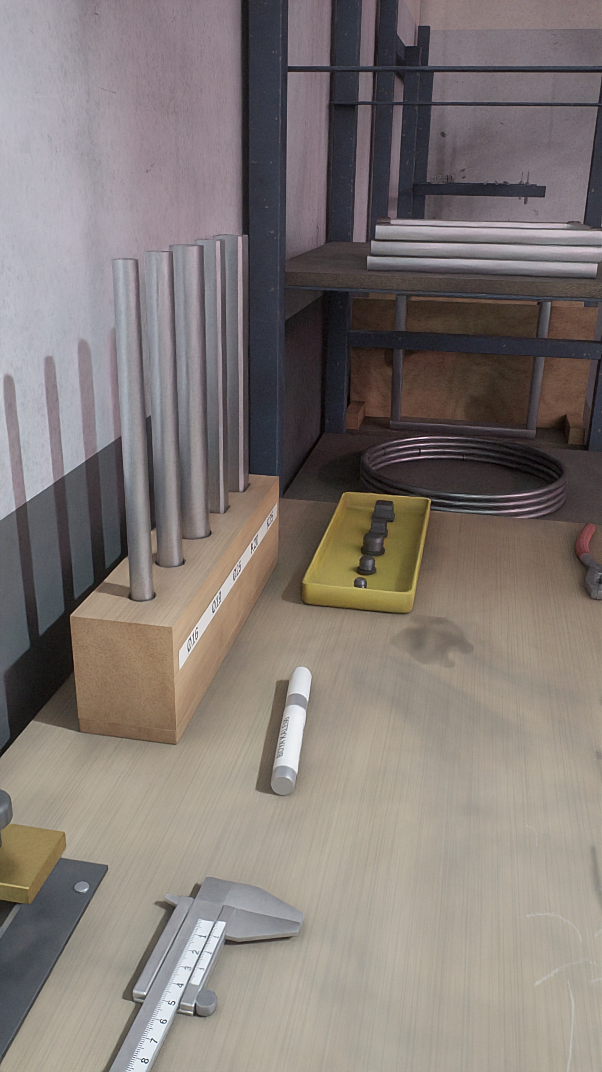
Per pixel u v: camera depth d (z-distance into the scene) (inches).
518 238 46.81
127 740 24.43
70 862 19.93
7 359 23.83
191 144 36.78
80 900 18.90
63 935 18.03
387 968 17.58
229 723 25.27
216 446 29.84
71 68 25.94
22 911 18.59
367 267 48.60
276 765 22.61
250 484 33.51
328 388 73.16
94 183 28.11
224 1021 16.42
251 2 41.55
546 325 69.64
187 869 19.96
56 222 25.86
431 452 67.57
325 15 61.69
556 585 34.22
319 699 26.51
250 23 41.87
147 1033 15.90
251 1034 16.18
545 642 30.01
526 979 17.40
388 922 18.66
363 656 28.92
